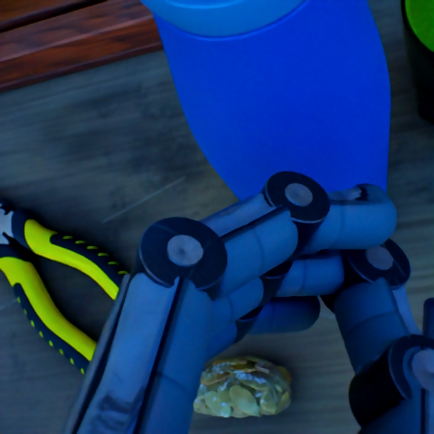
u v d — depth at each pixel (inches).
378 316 4.38
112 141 15.14
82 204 14.83
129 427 2.53
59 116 15.98
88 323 13.72
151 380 2.69
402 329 4.26
